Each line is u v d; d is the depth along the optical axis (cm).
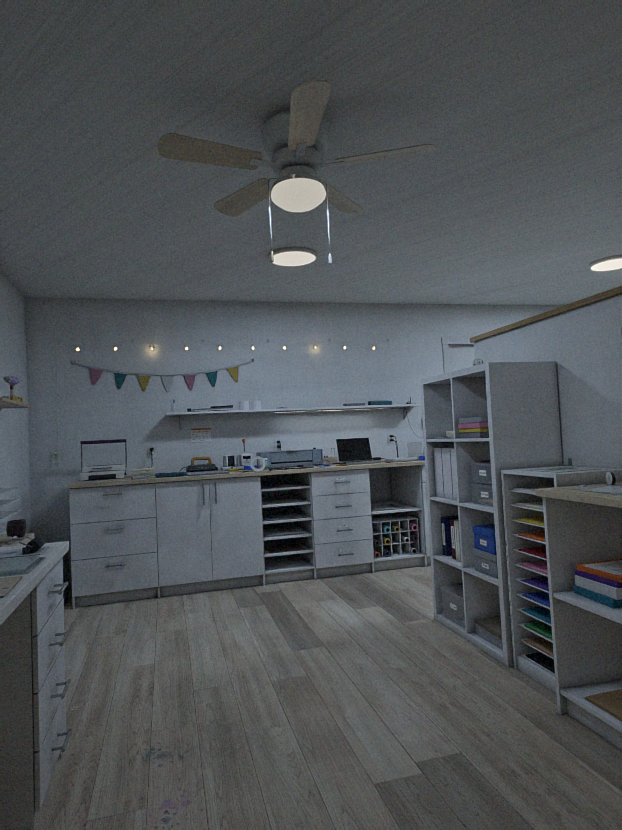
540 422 285.2
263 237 358.1
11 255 370.6
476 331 581.3
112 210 306.9
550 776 188.4
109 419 485.8
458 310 577.2
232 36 180.1
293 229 346.8
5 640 171.2
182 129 231.2
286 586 438.9
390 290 507.1
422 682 261.0
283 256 386.6
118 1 164.4
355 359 546.0
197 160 217.8
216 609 388.6
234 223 332.8
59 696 190.3
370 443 545.7
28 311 473.8
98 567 412.1
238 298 508.9
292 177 220.1
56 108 213.7
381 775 192.8
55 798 190.1
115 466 456.0
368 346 550.1
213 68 194.8
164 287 461.8
